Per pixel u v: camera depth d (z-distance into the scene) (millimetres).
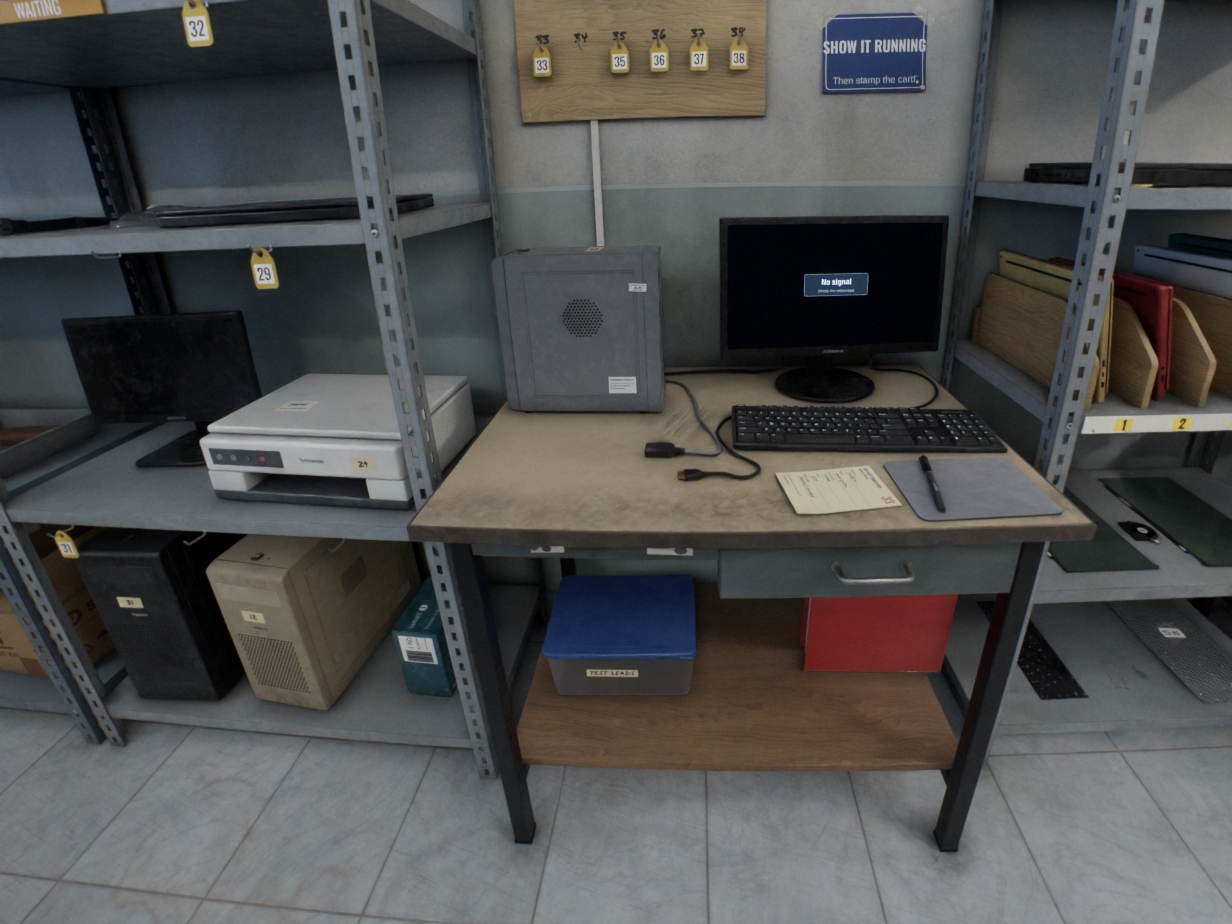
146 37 755
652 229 1160
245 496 929
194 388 1058
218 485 927
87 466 1053
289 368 1294
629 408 998
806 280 1010
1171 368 867
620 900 857
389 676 1158
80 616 1136
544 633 1426
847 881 873
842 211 1133
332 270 1214
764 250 993
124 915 816
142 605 992
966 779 844
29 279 1251
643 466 824
